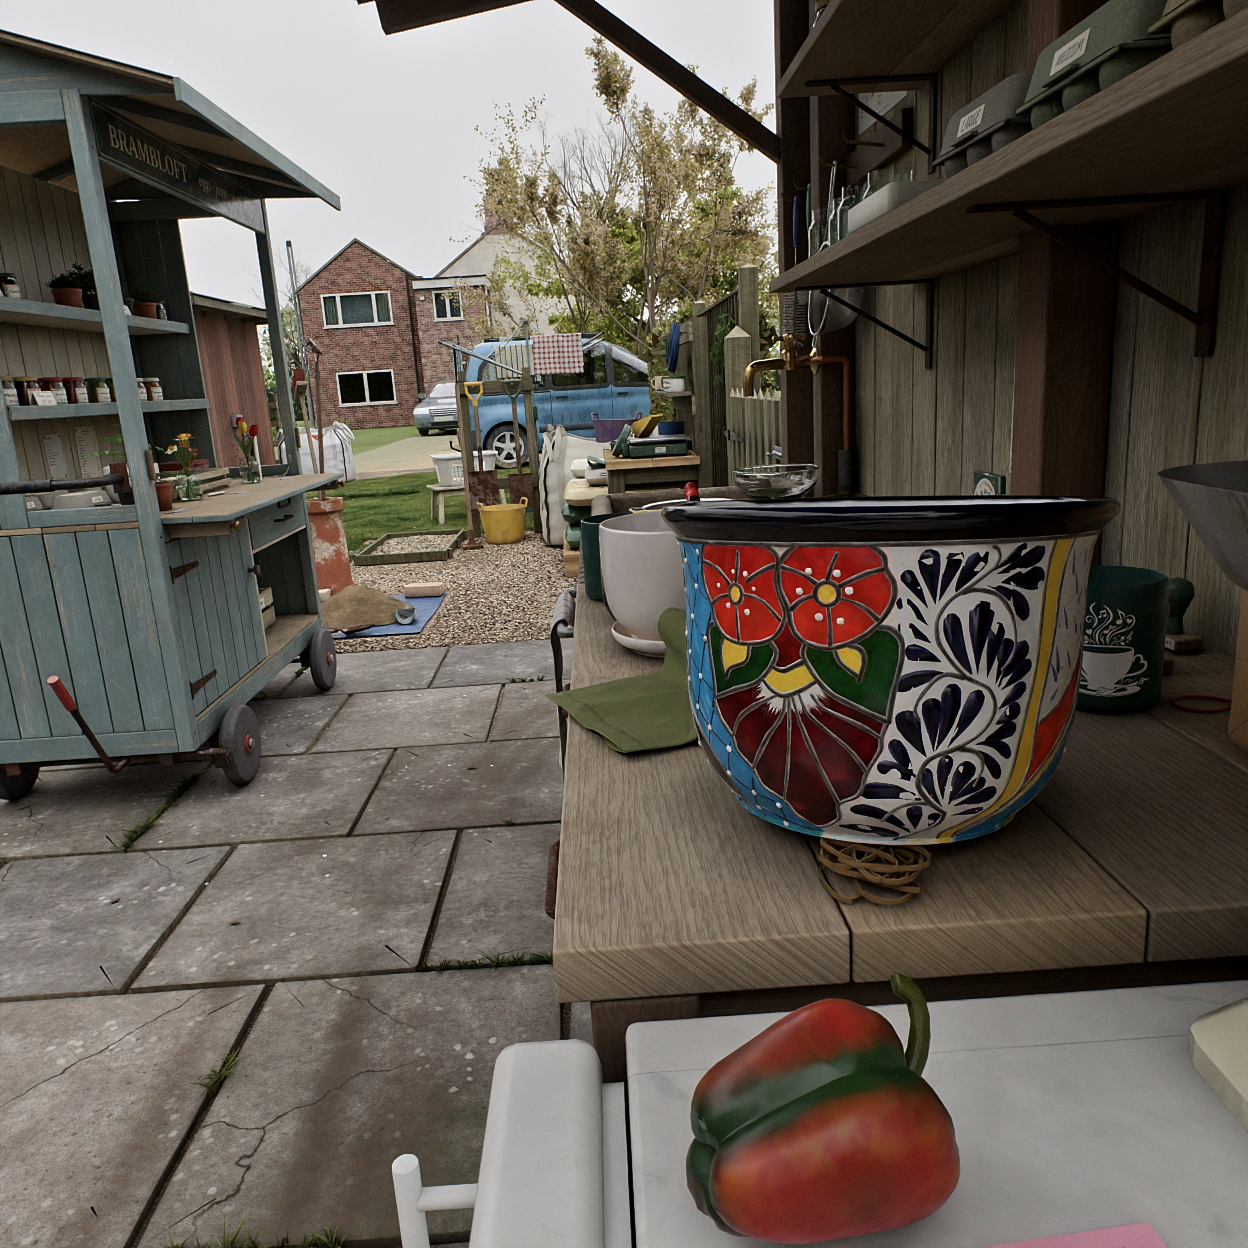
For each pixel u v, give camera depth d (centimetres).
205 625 292.5
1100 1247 33.1
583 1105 42.3
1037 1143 38.1
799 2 221.5
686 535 54.9
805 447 245.6
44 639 270.5
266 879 241.3
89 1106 166.1
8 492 246.3
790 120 227.4
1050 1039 43.8
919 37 131.9
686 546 56.1
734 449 408.1
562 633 144.6
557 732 330.6
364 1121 158.7
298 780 302.8
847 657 48.6
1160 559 97.7
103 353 361.4
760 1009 50.7
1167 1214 34.6
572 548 612.0
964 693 48.2
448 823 266.1
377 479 1368.0
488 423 1373.9
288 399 387.4
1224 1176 36.0
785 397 243.6
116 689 274.5
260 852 255.7
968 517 45.4
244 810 282.9
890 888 51.7
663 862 55.9
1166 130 59.7
